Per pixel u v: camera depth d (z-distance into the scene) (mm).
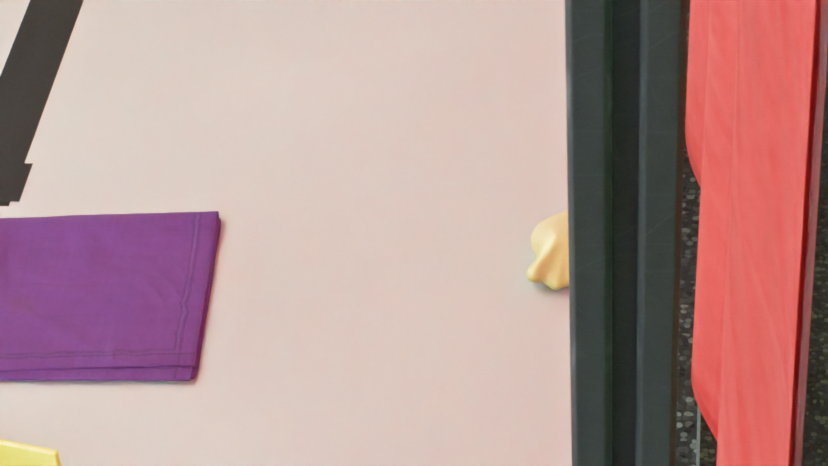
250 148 1191
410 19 1270
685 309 2218
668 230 406
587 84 387
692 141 1150
